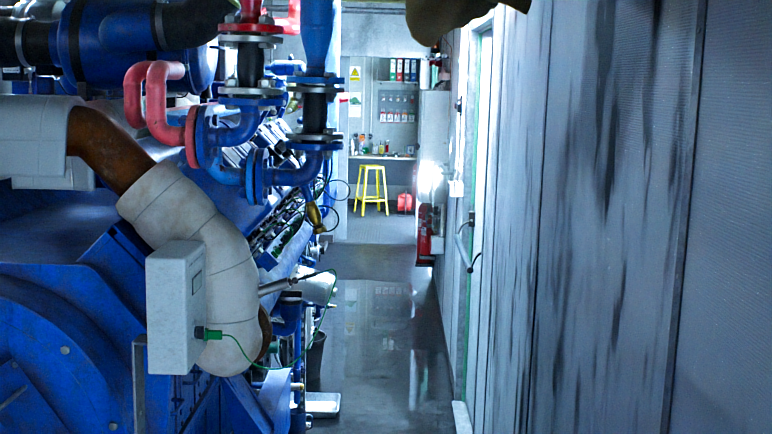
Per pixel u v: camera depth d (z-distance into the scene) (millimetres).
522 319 2407
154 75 1754
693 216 1069
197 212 1792
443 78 5747
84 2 2832
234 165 2117
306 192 1962
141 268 2048
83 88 2873
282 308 2878
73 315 1978
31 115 1745
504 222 2849
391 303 6602
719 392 966
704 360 1016
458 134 4742
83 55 2796
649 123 1265
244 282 1820
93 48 2787
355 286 7106
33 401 1840
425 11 1574
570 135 1829
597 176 1578
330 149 1899
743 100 924
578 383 1681
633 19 1364
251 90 1706
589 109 1657
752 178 895
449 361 5074
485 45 4093
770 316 842
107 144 1773
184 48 2679
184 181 1816
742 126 925
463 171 4486
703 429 1011
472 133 4364
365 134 11457
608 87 1514
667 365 1141
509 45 2847
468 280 4484
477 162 4316
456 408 4511
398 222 10332
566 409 1784
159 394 2063
